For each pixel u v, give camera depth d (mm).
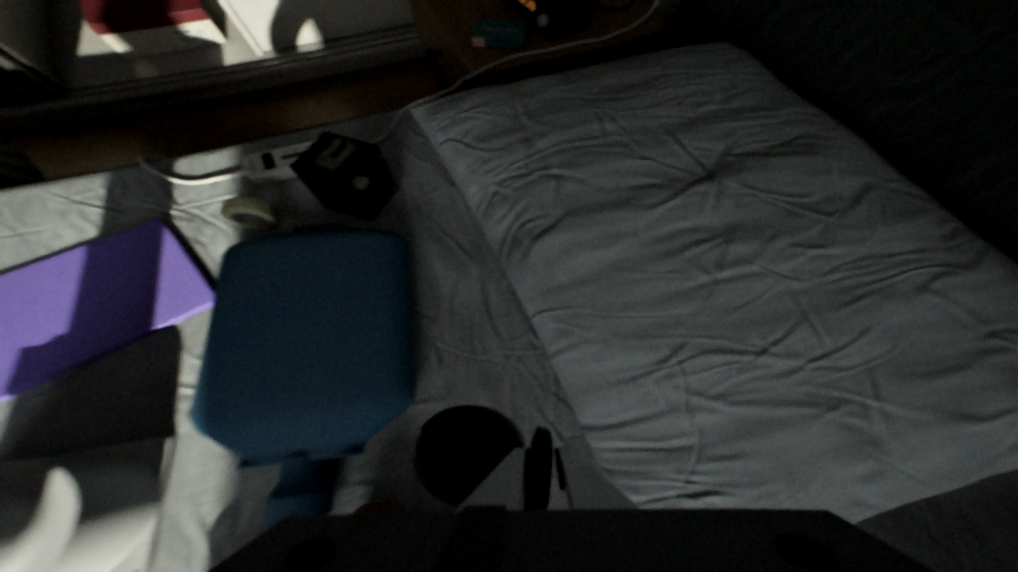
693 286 323
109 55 1374
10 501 298
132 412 405
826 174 375
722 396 297
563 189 379
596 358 326
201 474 378
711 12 609
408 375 382
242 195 530
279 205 522
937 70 414
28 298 452
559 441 387
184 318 448
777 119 420
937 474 292
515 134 425
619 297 333
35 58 1287
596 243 353
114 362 428
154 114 1373
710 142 393
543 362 423
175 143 1313
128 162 1275
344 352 378
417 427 394
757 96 446
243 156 562
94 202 524
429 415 399
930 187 458
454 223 506
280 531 69
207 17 1332
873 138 485
